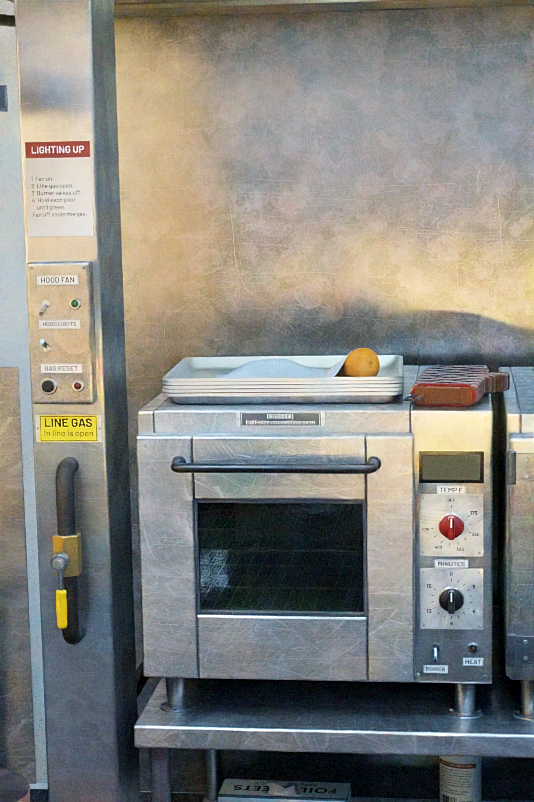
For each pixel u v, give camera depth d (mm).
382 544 2913
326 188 3611
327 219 3622
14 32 3646
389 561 2916
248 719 3031
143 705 3856
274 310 3669
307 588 3184
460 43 3527
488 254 3591
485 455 2910
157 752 3041
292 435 2909
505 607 2981
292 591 3165
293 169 3614
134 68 3622
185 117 3625
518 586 2889
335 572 3576
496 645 3457
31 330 2888
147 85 3624
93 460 2949
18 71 2854
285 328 3672
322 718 3028
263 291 3665
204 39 3593
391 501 2898
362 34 3549
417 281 3619
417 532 2947
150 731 3007
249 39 3581
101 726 3028
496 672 3277
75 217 2882
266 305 3669
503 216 3574
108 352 2961
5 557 3841
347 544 3534
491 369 3630
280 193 3626
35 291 2876
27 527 3826
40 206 2887
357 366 3045
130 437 3756
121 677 3071
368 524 2910
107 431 2952
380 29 3543
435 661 2948
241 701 3132
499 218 3575
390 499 2898
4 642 3875
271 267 3654
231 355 3697
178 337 3705
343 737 2963
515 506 2867
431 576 2956
